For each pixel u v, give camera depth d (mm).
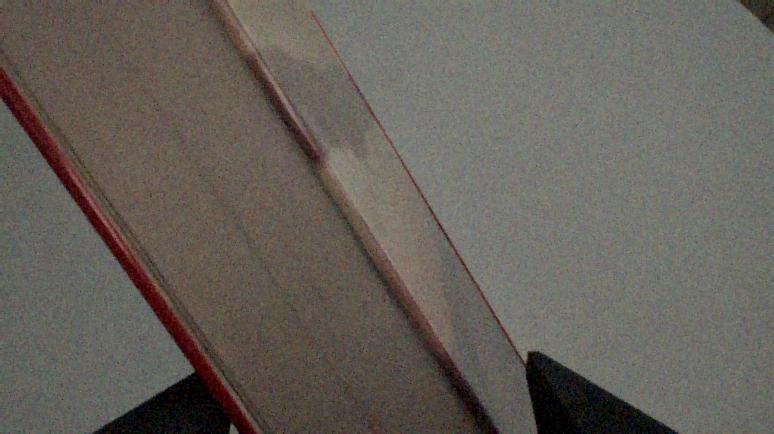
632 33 458
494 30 448
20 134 395
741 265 417
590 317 397
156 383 362
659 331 399
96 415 355
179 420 100
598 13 460
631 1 466
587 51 451
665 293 406
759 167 438
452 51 440
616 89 444
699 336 401
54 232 380
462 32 445
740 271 415
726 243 420
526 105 434
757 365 399
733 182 433
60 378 358
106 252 380
